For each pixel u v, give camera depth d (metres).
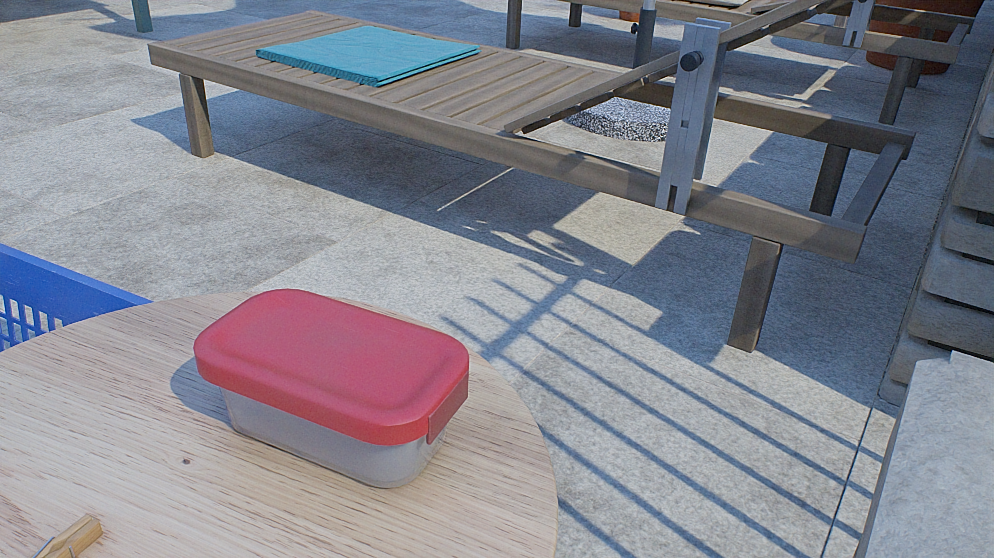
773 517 1.121
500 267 1.730
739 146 2.489
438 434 0.455
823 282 1.733
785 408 1.339
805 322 1.584
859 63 3.524
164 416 0.520
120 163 2.151
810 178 2.274
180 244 1.759
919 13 3.087
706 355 1.467
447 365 0.471
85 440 0.497
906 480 0.335
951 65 3.567
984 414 0.371
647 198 1.470
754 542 1.079
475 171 2.211
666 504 1.134
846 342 1.526
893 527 0.312
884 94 3.093
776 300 1.656
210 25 3.628
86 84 2.762
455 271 1.705
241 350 0.482
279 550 0.428
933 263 1.235
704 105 1.319
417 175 2.168
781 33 2.831
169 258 1.701
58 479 0.467
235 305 0.642
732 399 1.354
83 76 2.843
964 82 3.310
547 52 3.454
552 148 1.557
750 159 2.390
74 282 1.099
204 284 1.613
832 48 3.765
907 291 1.714
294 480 0.474
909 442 0.358
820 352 1.492
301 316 0.518
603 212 2.007
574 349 1.466
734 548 1.068
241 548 0.428
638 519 1.106
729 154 2.421
